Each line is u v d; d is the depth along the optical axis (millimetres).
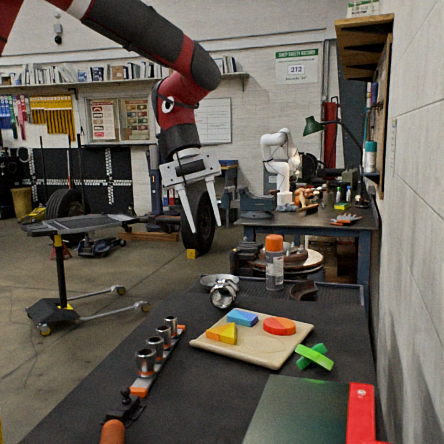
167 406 651
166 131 1041
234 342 806
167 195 7064
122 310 3471
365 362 762
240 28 6750
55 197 5625
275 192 2931
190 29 6967
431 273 874
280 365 742
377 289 2511
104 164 7830
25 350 3015
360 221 2417
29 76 7626
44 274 4681
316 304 1020
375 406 642
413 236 1134
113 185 7855
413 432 1083
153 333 890
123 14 824
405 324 1250
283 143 3039
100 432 600
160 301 3821
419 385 997
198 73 940
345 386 667
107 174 7848
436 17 945
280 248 1647
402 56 1601
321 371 736
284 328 825
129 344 846
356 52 2885
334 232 2353
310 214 2662
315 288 1586
